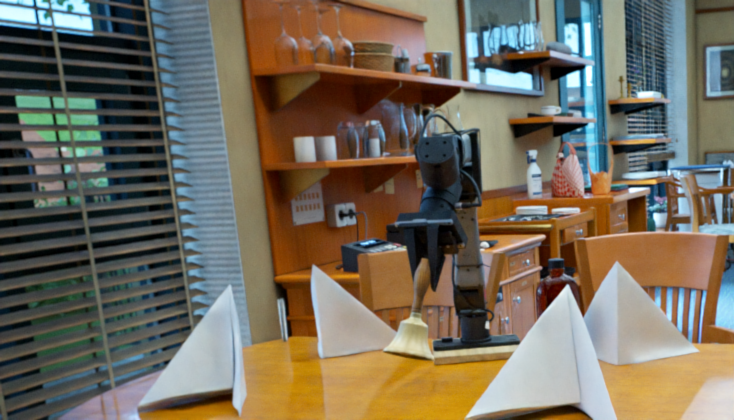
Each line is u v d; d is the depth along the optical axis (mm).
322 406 1704
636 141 7186
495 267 2640
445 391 1768
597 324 1952
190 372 1743
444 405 1671
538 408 1563
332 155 3262
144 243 2890
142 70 2816
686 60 10065
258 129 3124
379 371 1958
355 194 3707
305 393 1805
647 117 9634
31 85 2600
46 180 2503
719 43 10448
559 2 5985
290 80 3128
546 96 5852
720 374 1795
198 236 3092
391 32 3942
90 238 2646
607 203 5189
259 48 3106
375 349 2169
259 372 2003
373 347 2166
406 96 4084
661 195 10422
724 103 10612
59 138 2595
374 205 3851
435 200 1559
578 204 5241
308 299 3247
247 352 2219
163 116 2903
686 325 2902
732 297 7272
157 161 3018
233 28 3001
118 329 2758
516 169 5401
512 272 3990
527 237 4176
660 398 1648
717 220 8539
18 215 2435
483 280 2000
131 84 2776
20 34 2562
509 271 3957
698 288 2870
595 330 1967
